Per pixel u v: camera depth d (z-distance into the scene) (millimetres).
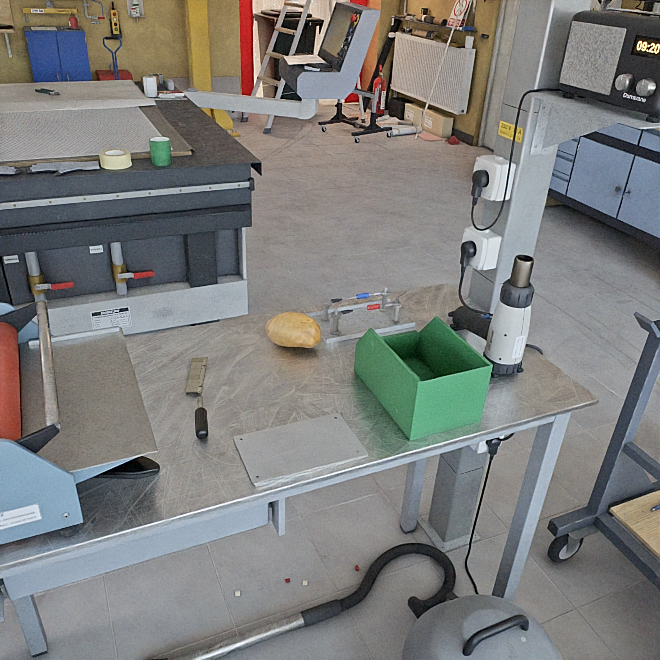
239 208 2631
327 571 1883
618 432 1729
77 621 1707
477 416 1141
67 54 5702
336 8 3948
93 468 875
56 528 882
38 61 5638
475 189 1400
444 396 1077
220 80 6694
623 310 3408
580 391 1250
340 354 1327
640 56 1059
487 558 1948
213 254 2731
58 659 1615
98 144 2615
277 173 5251
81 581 1816
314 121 6946
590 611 1804
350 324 1432
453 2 6204
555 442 1296
